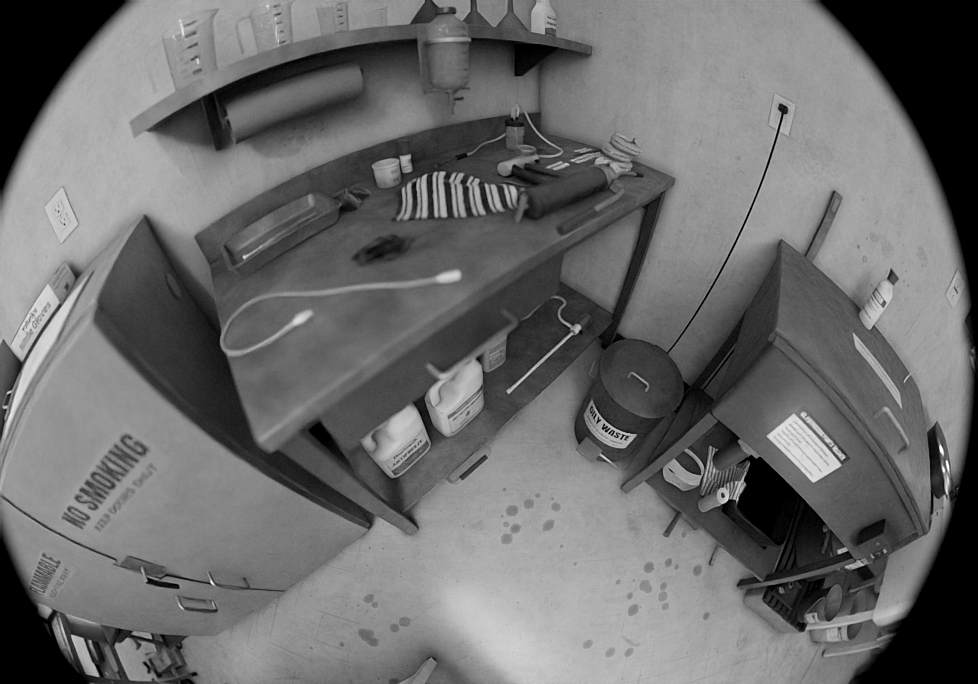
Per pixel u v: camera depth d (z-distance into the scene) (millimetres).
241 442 452
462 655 759
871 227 284
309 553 755
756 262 723
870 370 291
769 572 628
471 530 1044
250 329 419
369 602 875
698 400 1109
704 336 1056
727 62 376
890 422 211
